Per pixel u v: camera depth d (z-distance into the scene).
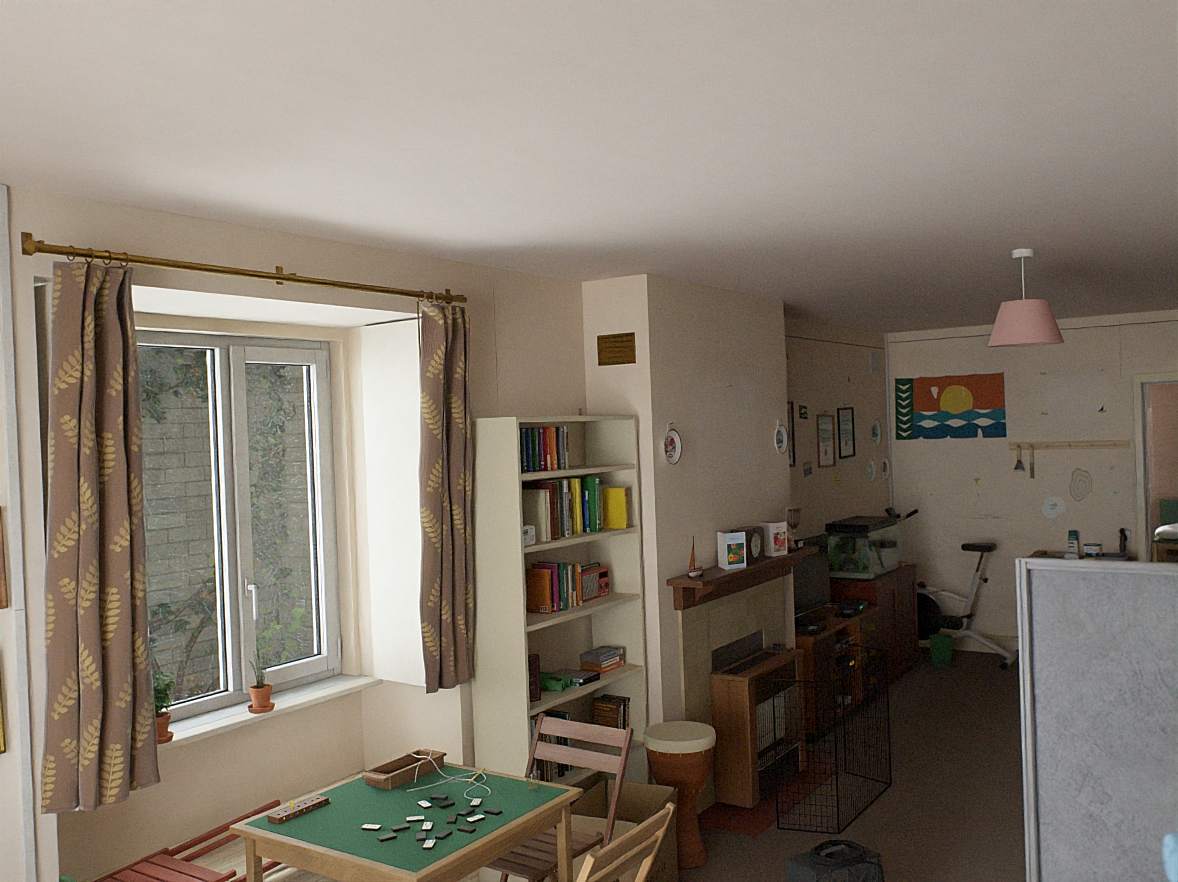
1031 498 7.875
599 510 4.486
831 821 4.793
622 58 1.923
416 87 2.041
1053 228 3.880
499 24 1.741
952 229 3.823
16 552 2.663
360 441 4.343
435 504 3.833
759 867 4.327
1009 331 4.301
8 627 2.658
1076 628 2.110
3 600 2.637
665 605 4.717
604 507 4.614
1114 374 7.536
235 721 3.713
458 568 3.944
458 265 4.131
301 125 2.261
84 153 2.415
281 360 4.146
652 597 4.683
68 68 1.870
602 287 4.784
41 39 1.733
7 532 2.662
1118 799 2.075
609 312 4.767
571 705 4.693
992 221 3.693
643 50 1.886
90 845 3.391
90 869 3.389
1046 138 2.597
